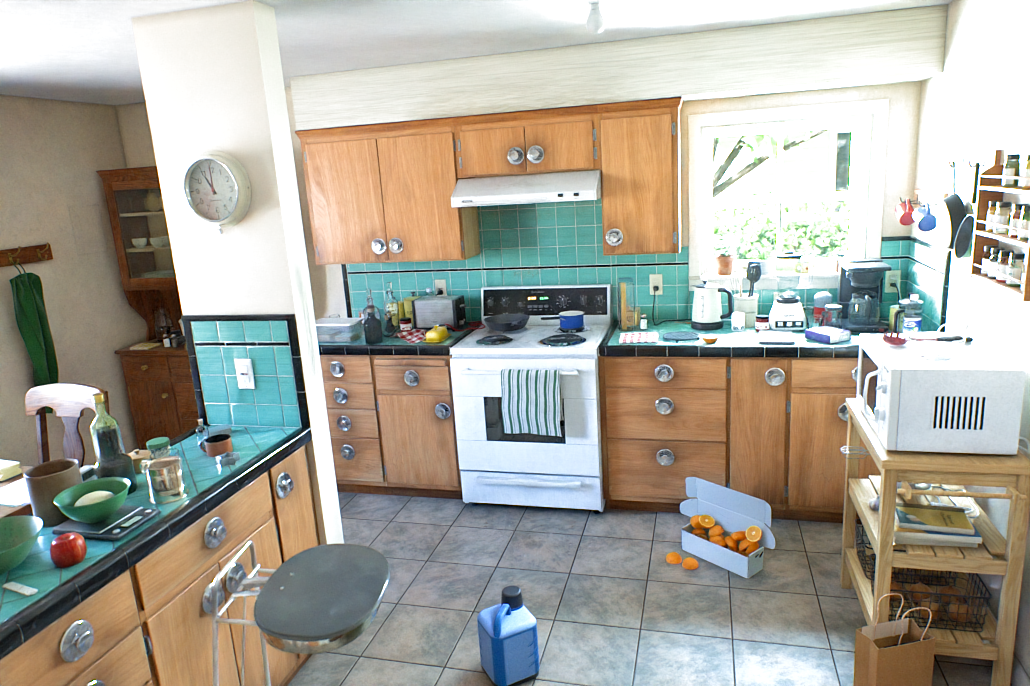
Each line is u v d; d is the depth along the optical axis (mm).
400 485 3974
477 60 3570
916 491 2175
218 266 2509
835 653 2562
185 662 1976
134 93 4079
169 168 2465
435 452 3853
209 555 2071
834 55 3164
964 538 2264
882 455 2253
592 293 3969
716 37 3268
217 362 2598
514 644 2460
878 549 2312
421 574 3249
